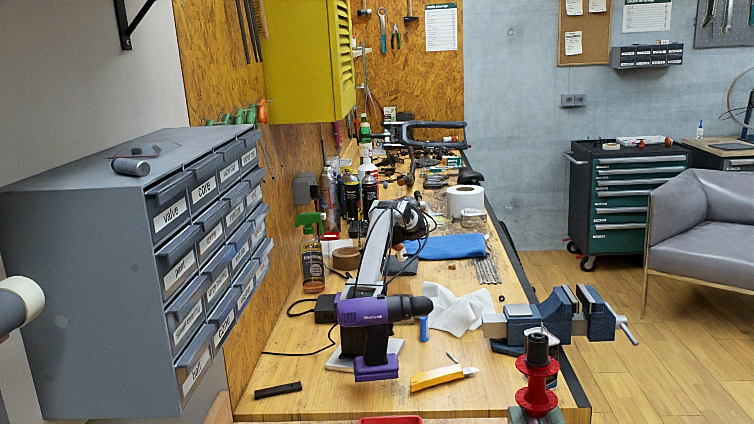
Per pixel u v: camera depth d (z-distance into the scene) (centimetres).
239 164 81.2
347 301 116.7
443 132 407.3
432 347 139.4
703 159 373.4
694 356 282.4
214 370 109.0
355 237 219.6
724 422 234.5
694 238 302.5
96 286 54.5
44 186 53.5
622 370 274.0
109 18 75.6
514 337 133.9
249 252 84.3
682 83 392.1
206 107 109.7
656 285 361.7
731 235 298.0
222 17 121.4
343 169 275.2
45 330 56.1
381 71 397.3
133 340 56.0
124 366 56.9
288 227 176.8
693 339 297.5
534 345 87.2
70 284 54.6
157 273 54.1
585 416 114.5
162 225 55.5
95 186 52.3
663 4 378.2
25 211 52.7
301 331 150.8
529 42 389.0
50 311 55.5
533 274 388.7
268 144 156.1
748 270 279.1
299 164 198.0
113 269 54.0
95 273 54.2
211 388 107.1
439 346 139.7
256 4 140.8
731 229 305.2
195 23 105.7
